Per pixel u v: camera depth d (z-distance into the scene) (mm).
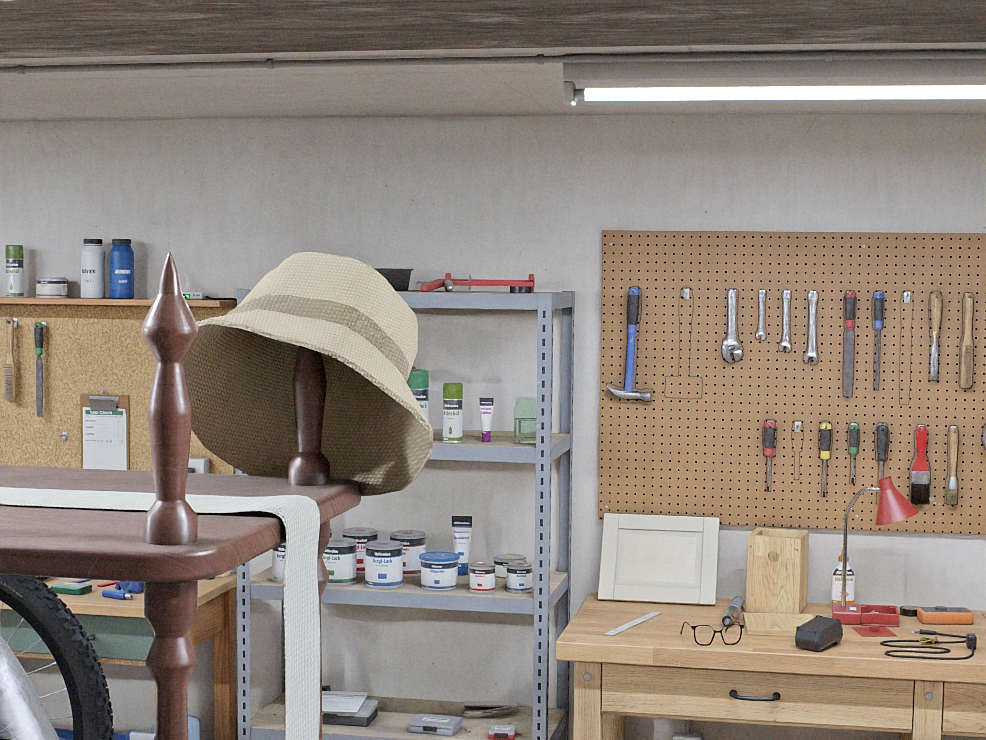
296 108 4574
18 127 5046
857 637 4186
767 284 4590
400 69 3643
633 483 4703
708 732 4730
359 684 4937
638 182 4669
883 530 4568
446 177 4781
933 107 4327
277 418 1008
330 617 4942
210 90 4114
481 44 1365
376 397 1011
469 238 4779
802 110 4467
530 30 1281
